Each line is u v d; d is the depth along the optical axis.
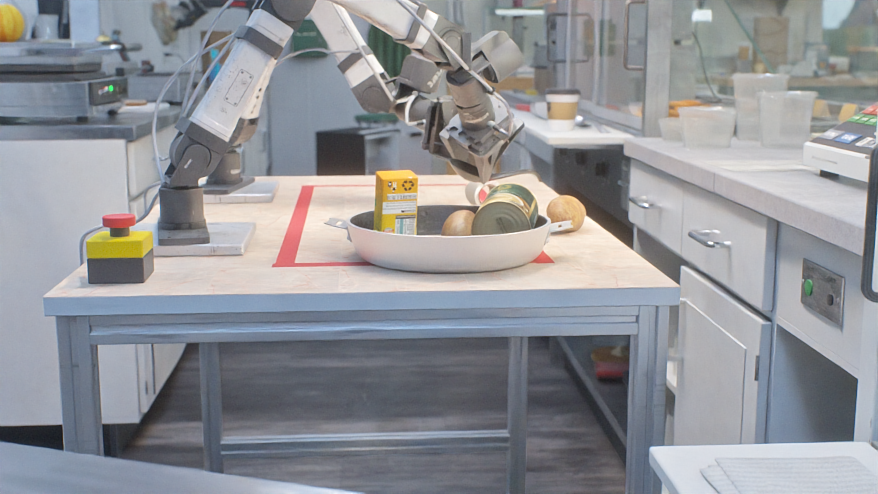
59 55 2.863
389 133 6.911
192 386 3.569
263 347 4.029
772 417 1.639
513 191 1.478
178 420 3.247
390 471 2.861
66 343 1.282
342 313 1.301
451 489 2.746
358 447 2.492
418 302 1.296
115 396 2.918
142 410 2.951
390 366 3.793
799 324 1.524
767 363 1.635
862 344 1.150
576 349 3.536
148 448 3.022
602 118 2.954
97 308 1.268
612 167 2.782
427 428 3.182
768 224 1.596
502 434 2.513
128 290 1.295
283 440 2.473
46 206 2.815
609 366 3.255
